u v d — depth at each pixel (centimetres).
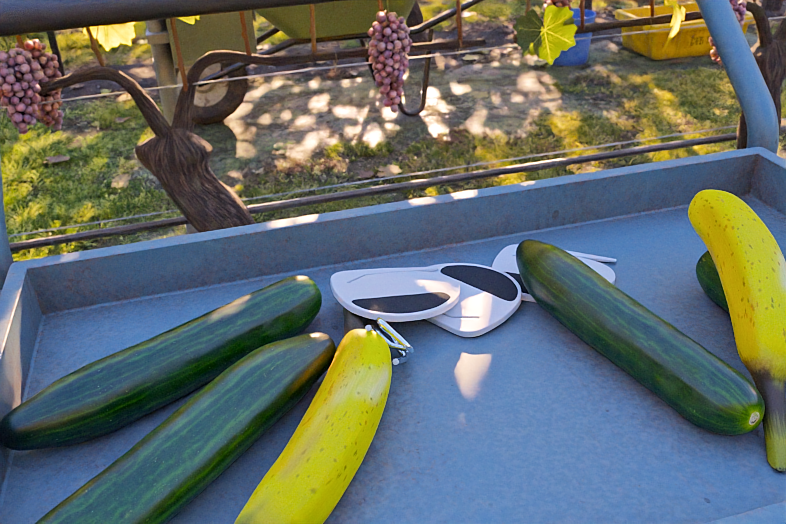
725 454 38.2
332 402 37.2
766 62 155.3
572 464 38.1
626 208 60.7
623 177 59.2
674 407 40.2
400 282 50.5
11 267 50.1
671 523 34.6
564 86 351.6
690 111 316.4
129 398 40.3
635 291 51.5
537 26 136.4
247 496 37.1
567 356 45.7
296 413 42.2
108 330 50.0
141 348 41.7
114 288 52.4
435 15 489.0
